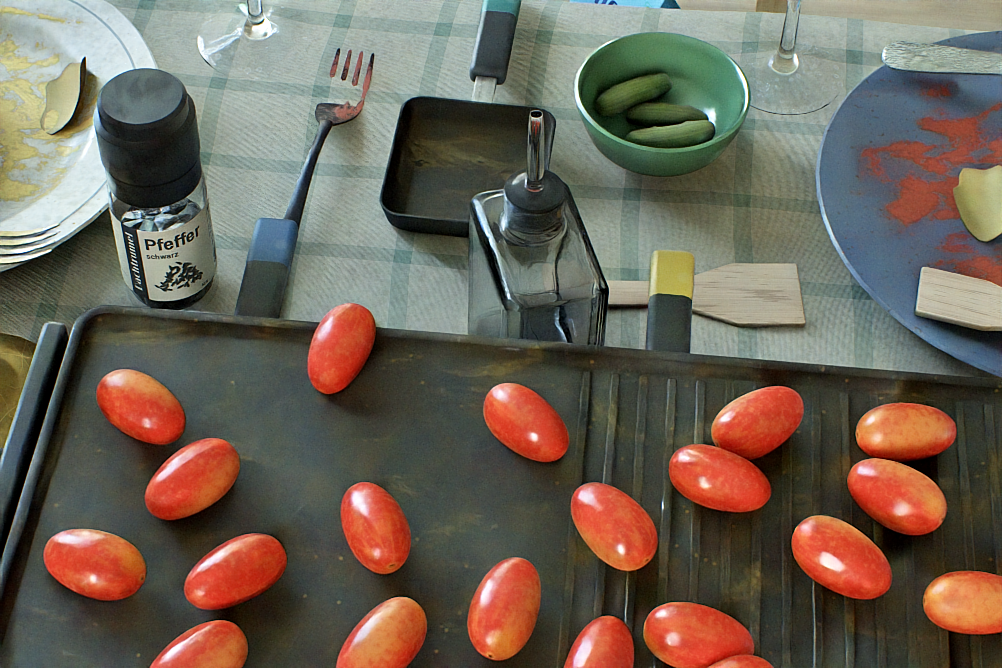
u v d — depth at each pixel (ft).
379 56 3.688
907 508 2.566
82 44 3.614
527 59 3.690
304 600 2.551
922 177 3.467
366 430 2.733
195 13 3.756
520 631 2.453
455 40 3.718
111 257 3.352
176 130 2.970
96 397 2.764
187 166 3.024
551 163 3.515
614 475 2.689
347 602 2.550
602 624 2.436
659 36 3.527
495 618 2.449
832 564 2.513
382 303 3.293
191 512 2.598
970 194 3.436
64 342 2.825
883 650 2.507
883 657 2.500
